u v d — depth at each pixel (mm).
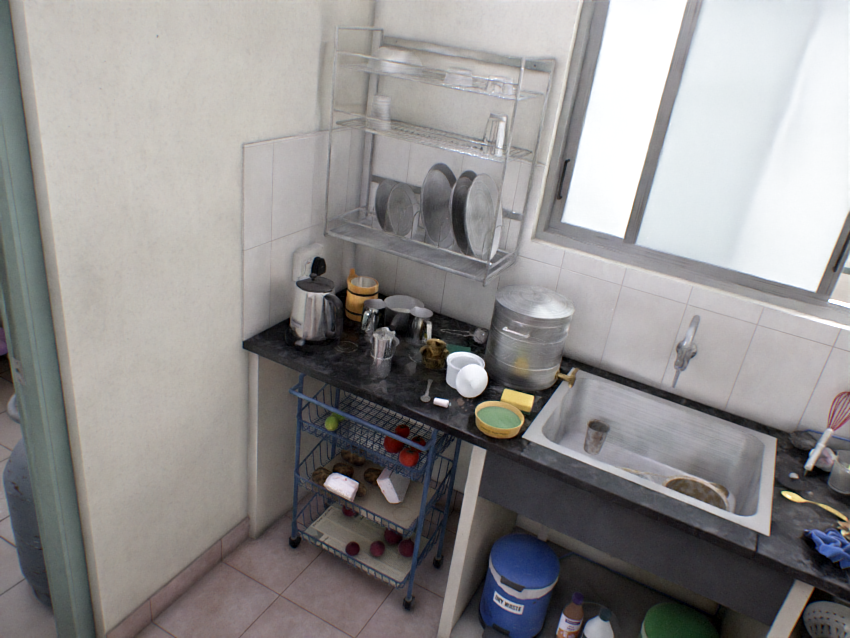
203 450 2074
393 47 2042
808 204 1814
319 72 2006
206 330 1913
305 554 2418
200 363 1935
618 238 2114
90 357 1578
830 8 1649
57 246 1412
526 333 1929
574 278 2139
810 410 1935
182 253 1737
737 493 1987
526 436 1797
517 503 1820
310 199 2152
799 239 1853
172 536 2069
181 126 1606
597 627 1949
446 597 2076
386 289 2506
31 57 1244
